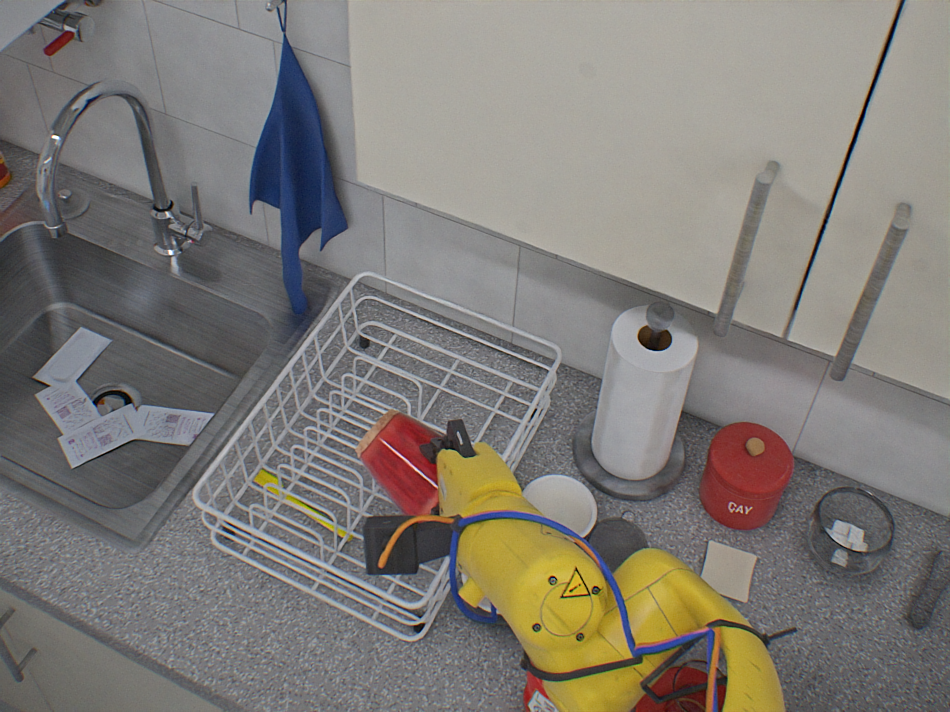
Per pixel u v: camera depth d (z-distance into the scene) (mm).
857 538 1415
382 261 1659
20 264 1813
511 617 827
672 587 852
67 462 1691
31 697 1921
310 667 1317
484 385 1566
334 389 1584
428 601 1376
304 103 1484
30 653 1696
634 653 824
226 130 1626
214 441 1518
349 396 1457
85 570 1393
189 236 1694
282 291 1700
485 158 976
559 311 1553
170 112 1658
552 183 960
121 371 1806
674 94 844
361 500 1412
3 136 1907
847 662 1336
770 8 763
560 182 955
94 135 1784
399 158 1026
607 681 840
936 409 1358
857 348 925
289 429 1506
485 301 1611
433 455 1075
